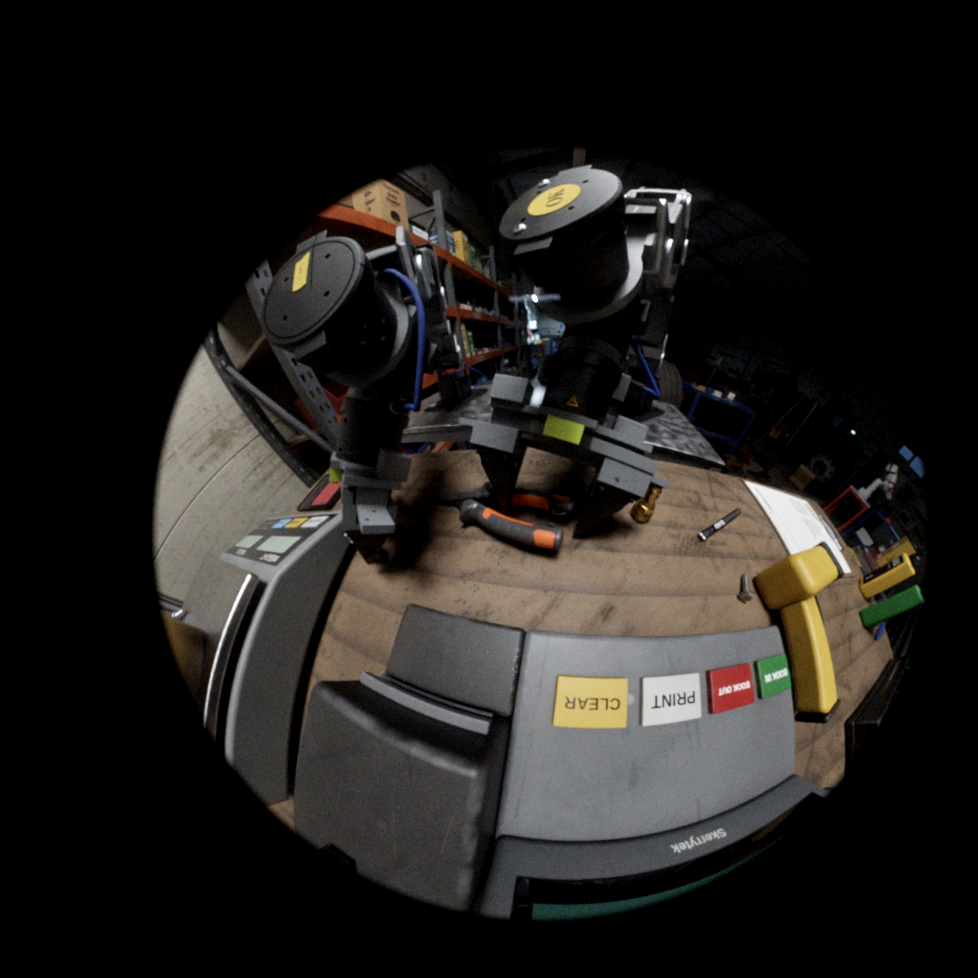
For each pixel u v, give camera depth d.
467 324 1.503
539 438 0.147
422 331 0.069
